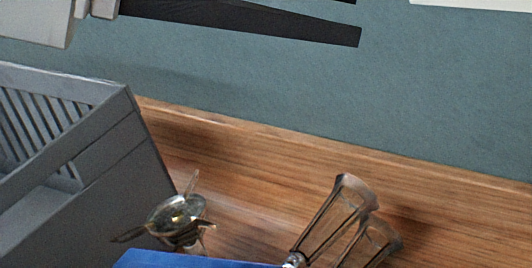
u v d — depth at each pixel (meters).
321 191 1.451
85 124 1.378
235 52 1.460
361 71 1.314
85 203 1.384
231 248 1.433
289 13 0.608
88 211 1.387
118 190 1.409
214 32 1.469
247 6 0.605
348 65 1.324
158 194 1.443
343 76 1.340
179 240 1.333
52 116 1.564
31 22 0.589
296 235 1.410
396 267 1.300
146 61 1.614
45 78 1.523
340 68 1.337
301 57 1.375
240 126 1.505
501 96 1.184
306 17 0.609
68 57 1.760
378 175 1.356
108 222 1.404
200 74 1.539
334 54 1.331
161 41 1.562
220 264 1.172
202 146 1.588
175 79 1.587
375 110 1.333
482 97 1.204
